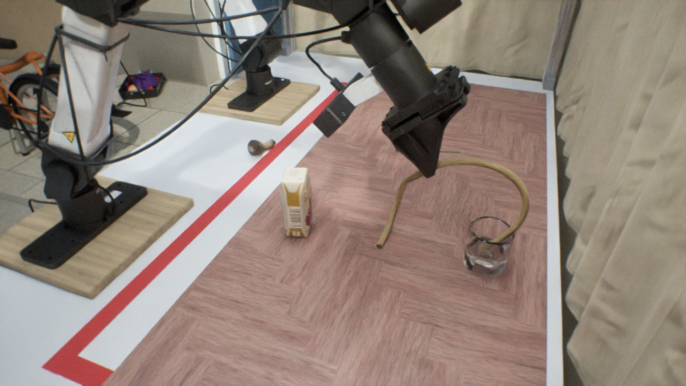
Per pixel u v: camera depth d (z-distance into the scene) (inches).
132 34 129.25
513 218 27.96
